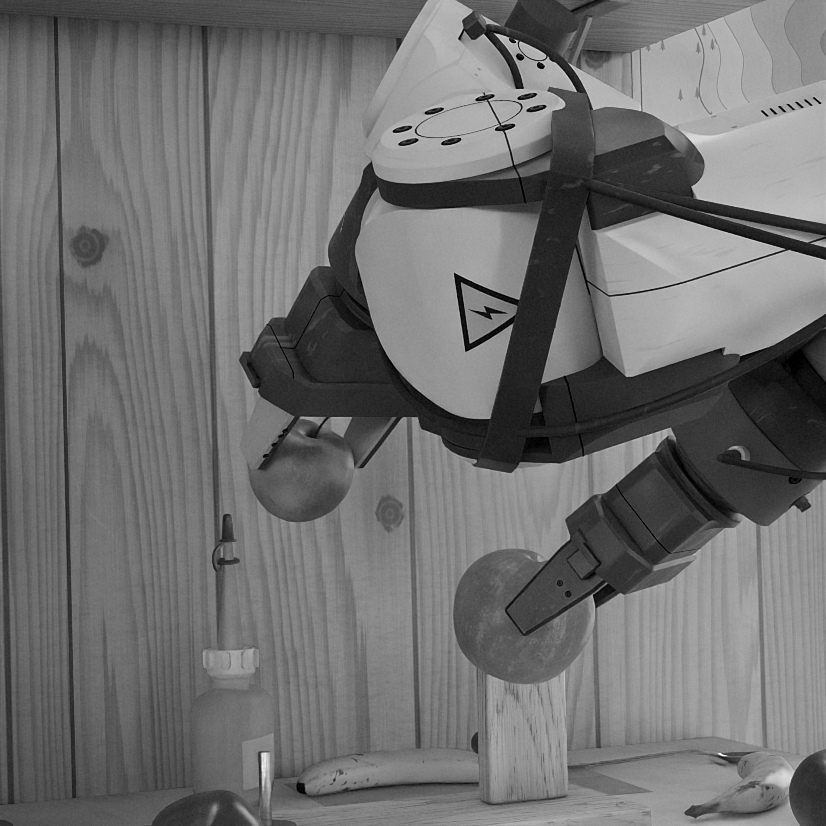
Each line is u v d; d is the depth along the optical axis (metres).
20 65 1.543
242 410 1.606
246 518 1.605
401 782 1.538
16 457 1.533
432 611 1.668
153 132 1.583
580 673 1.722
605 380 0.733
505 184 0.709
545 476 1.714
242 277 1.610
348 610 1.638
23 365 1.537
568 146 0.705
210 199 1.601
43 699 1.536
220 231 1.603
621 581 1.127
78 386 1.554
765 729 1.795
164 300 1.583
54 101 1.552
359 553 1.643
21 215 1.540
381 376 1.095
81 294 1.557
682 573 1.765
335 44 1.648
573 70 0.956
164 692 1.574
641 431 0.752
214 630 1.592
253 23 1.595
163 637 1.575
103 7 1.524
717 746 1.710
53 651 1.540
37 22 1.549
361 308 1.064
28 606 1.533
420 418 0.799
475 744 1.424
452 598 1.676
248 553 1.605
